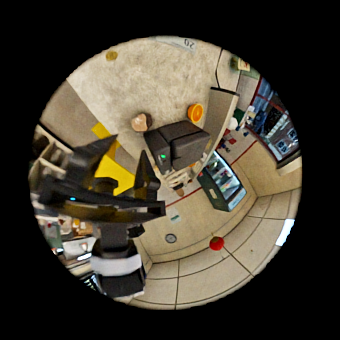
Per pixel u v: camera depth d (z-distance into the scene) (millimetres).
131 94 83
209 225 1201
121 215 59
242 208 1056
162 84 83
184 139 152
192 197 1618
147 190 79
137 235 1038
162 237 1312
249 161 1099
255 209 719
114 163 263
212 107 154
